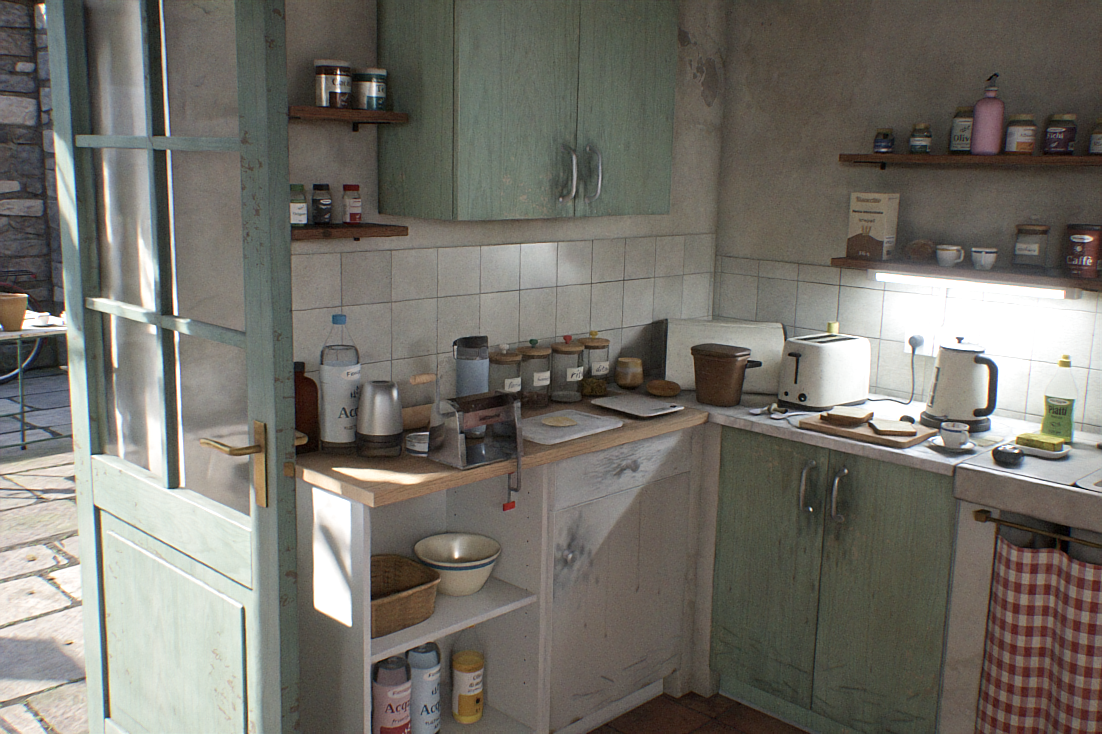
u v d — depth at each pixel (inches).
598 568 112.85
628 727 121.08
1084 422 116.01
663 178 118.18
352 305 105.26
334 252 103.33
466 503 114.55
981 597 103.16
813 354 120.77
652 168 116.60
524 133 102.50
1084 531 95.78
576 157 108.03
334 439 99.08
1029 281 110.86
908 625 108.34
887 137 127.82
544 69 103.11
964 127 116.26
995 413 122.48
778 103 137.43
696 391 124.86
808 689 117.50
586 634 113.06
